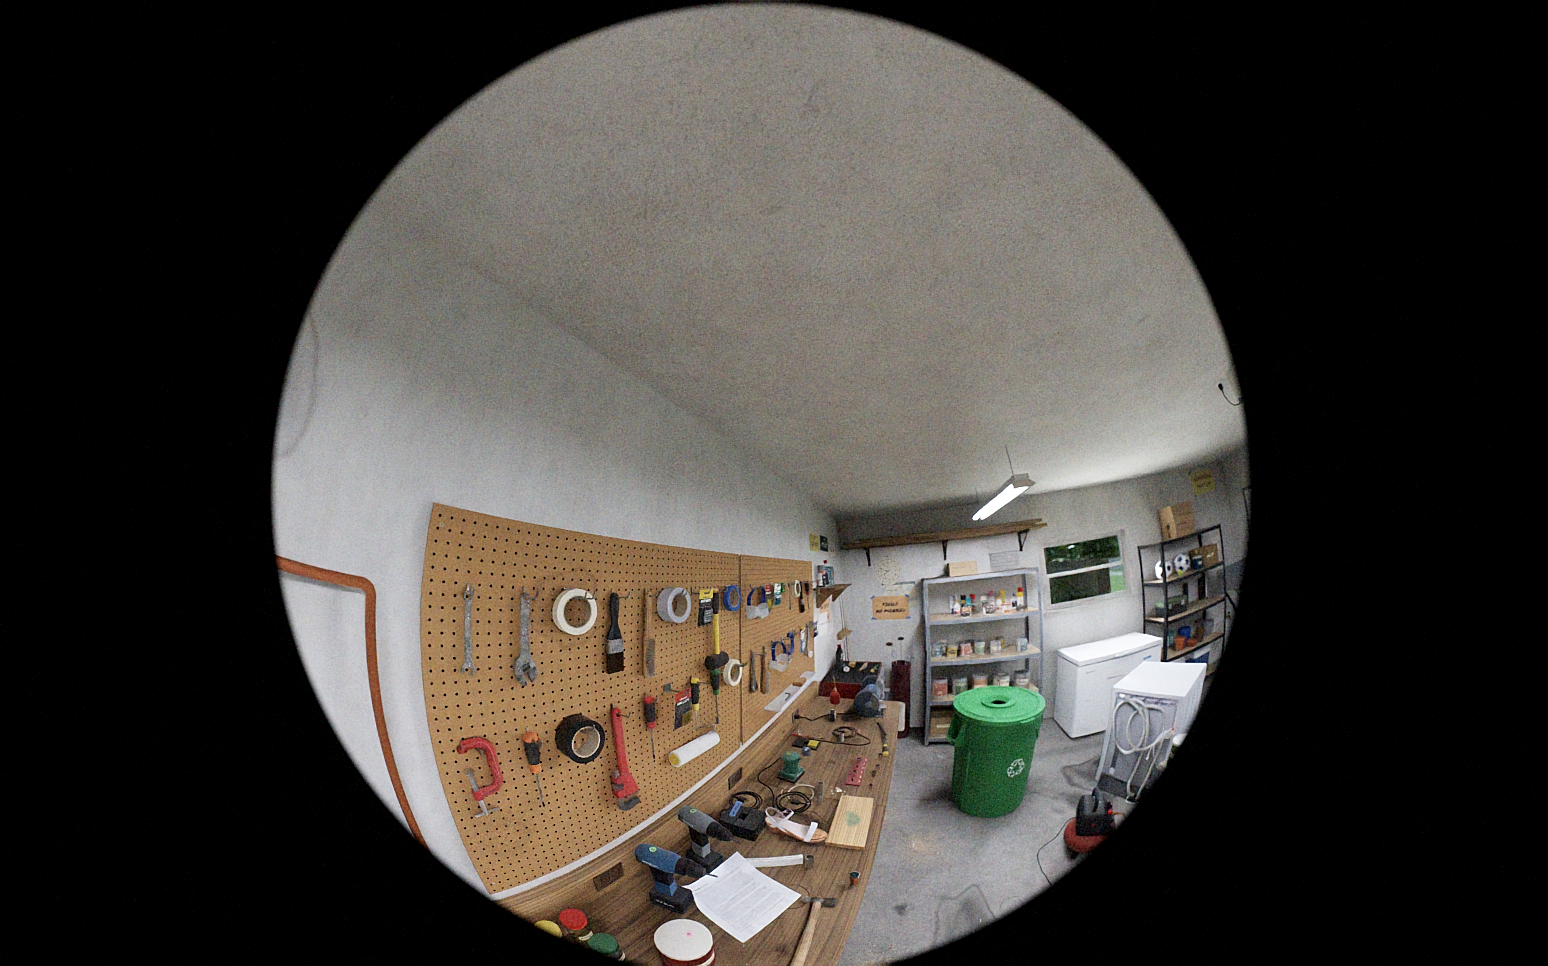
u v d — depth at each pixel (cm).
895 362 91.4
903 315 71.6
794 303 70.3
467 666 38.1
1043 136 18.1
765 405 119.4
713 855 57.2
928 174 34.8
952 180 34.6
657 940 19.8
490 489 52.8
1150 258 26.7
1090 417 108.9
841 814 79.3
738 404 118.4
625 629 77.9
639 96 22.2
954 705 166.9
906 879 79.0
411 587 34.5
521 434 60.7
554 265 52.0
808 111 27.0
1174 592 151.0
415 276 32.6
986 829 97.4
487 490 52.2
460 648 39.1
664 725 81.4
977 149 26.8
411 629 32.4
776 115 27.9
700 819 61.0
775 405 119.5
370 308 24.9
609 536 81.5
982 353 81.9
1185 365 50.4
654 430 104.4
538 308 63.0
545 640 56.5
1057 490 255.1
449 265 39.6
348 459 25.2
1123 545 208.3
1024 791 110.4
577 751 52.1
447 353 43.4
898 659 301.6
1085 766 105.7
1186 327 35.9
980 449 158.4
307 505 16.8
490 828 26.5
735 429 139.4
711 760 96.1
